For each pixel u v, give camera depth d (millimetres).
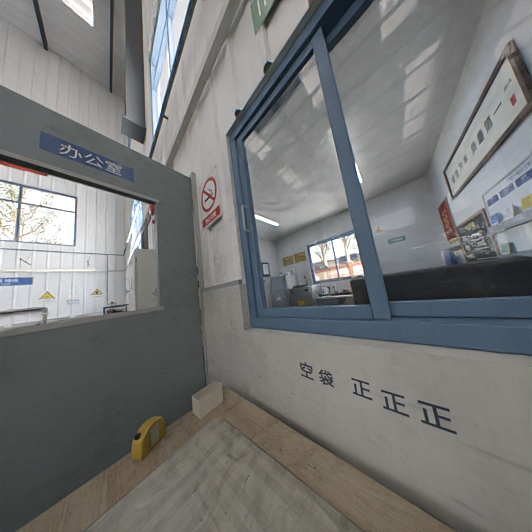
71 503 321
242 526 250
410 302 335
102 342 576
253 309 630
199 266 910
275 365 499
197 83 856
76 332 534
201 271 913
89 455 507
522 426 202
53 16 4026
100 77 5156
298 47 485
